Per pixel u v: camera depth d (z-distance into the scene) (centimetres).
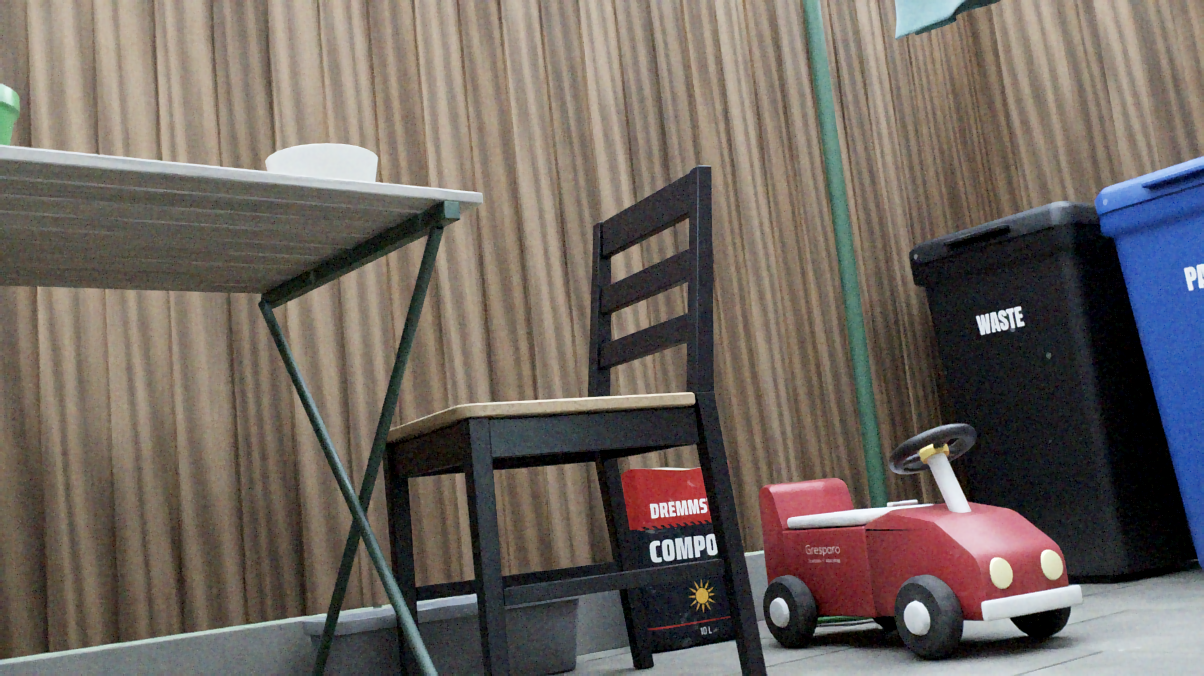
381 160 237.1
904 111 336.8
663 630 234.3
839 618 246.2
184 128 215.4
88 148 205.3
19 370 192.7
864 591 206.3
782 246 298.5
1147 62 319.4
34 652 186.7
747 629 182.7
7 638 184.6
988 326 292.0
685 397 184.4
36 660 185.9
